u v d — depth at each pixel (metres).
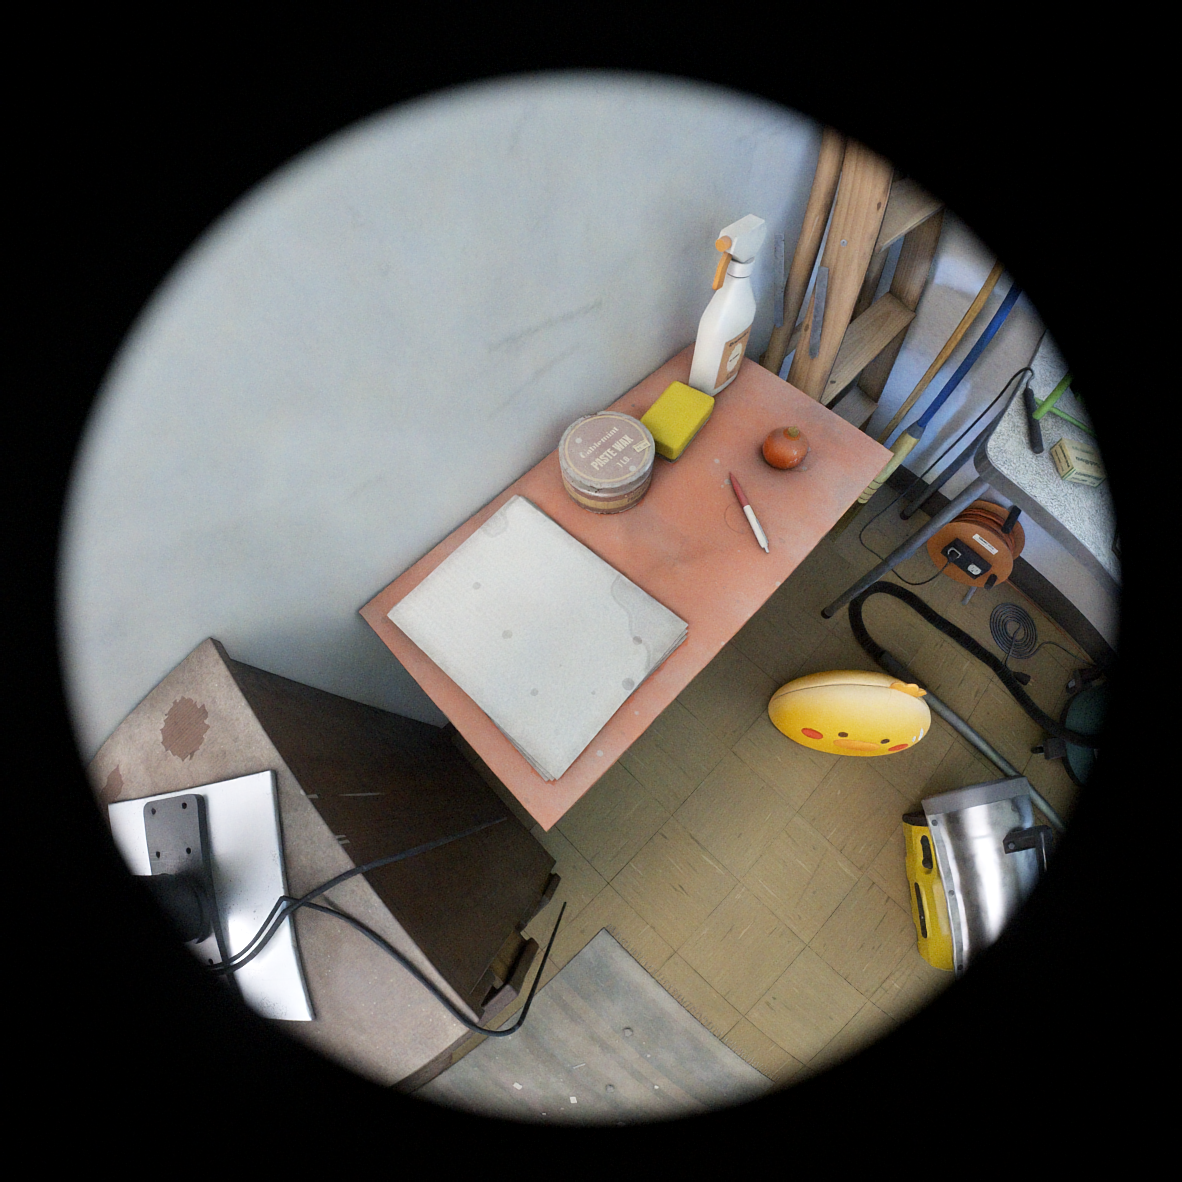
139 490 0.299
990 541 1.123
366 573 0.564
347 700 0.708
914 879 0.990
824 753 1.183
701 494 0.635
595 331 0.565
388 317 0.363
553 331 0.514
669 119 0.395
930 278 0.949
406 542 0.581
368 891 0.345
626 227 0.474
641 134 0.391
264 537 0.418
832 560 1.385
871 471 0.639
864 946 1.002
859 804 1.130
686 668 0.547
